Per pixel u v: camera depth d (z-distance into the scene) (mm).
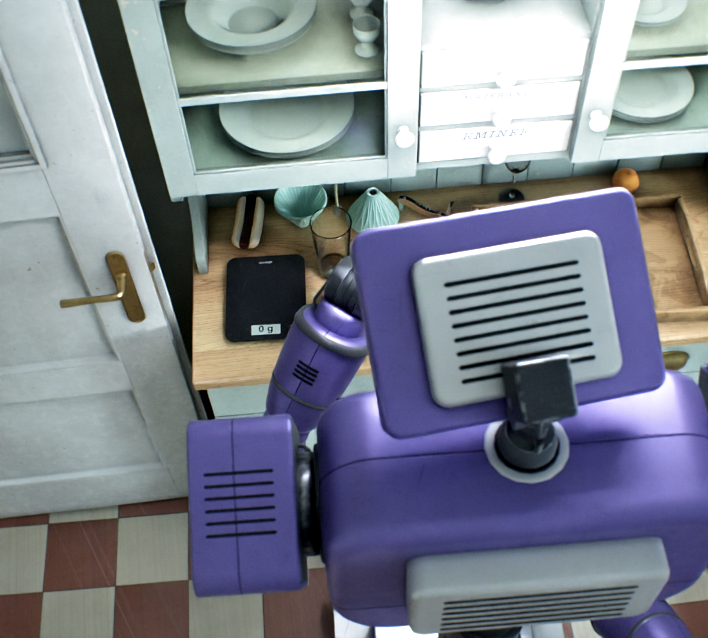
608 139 1749
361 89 1599
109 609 2587
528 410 1022
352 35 1660
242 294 2062
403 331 1097
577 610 1182
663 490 1115
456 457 1149
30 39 1429
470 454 1151
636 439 1155
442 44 1559
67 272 1903
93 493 2675
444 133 1719
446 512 1108
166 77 1537
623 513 1104
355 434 1175
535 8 1603
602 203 1121
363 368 1972
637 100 1832
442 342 1077
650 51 1624
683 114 1832
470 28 1578
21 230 1788
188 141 1662
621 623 1764
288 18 1613
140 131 2056
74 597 2608
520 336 1084
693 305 2024
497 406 1103
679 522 1110
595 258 1094
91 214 1757
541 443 1073
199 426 1185
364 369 1973
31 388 2202
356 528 1107
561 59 1602
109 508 2757
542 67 1612
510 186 2240
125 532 2713
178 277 2479
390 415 1093
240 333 2005
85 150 1627
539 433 1082
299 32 1609
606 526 1106
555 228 1115
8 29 1410
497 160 1740
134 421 2407
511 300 1084
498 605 1142
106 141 1618
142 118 2027
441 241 1104
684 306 2023
